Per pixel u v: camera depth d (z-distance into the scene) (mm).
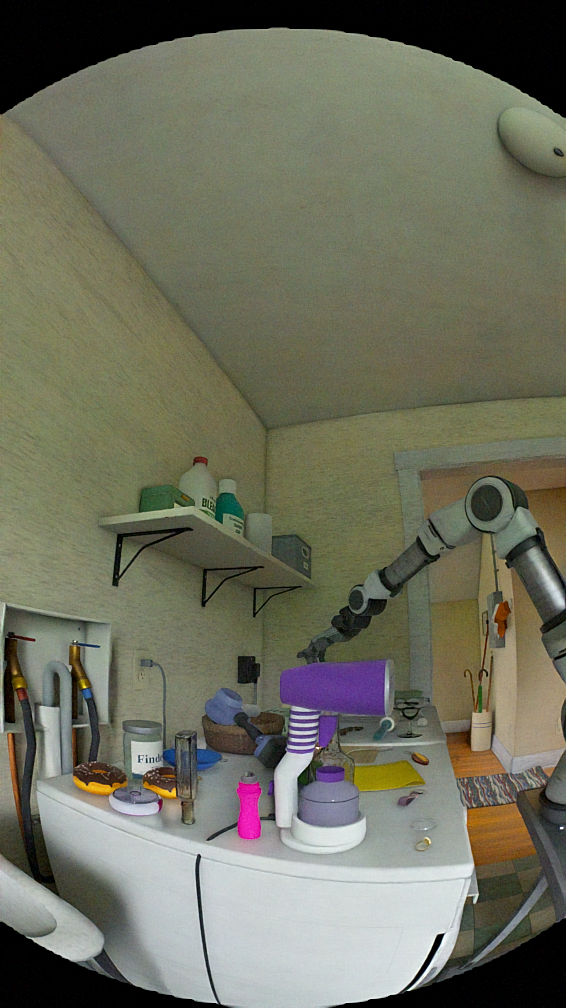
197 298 1343
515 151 569
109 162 733
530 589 580
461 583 4605
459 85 412
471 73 315
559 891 187
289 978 265
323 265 1196
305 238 1086
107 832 440
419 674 1630
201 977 286
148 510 972
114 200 878
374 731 1148
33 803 579
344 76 485
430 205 904
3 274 628
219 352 1654
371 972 240
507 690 2925
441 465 1878
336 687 461
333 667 483
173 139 698
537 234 897
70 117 510
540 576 565
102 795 520
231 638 1615
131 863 412
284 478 2162
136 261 1131
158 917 364
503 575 3203
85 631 857
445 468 1886
